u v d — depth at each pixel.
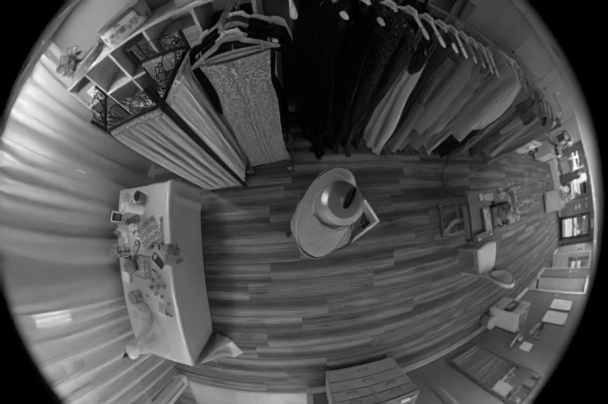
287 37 0.726
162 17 0.504
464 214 1.483
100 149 1.270
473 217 1.376
